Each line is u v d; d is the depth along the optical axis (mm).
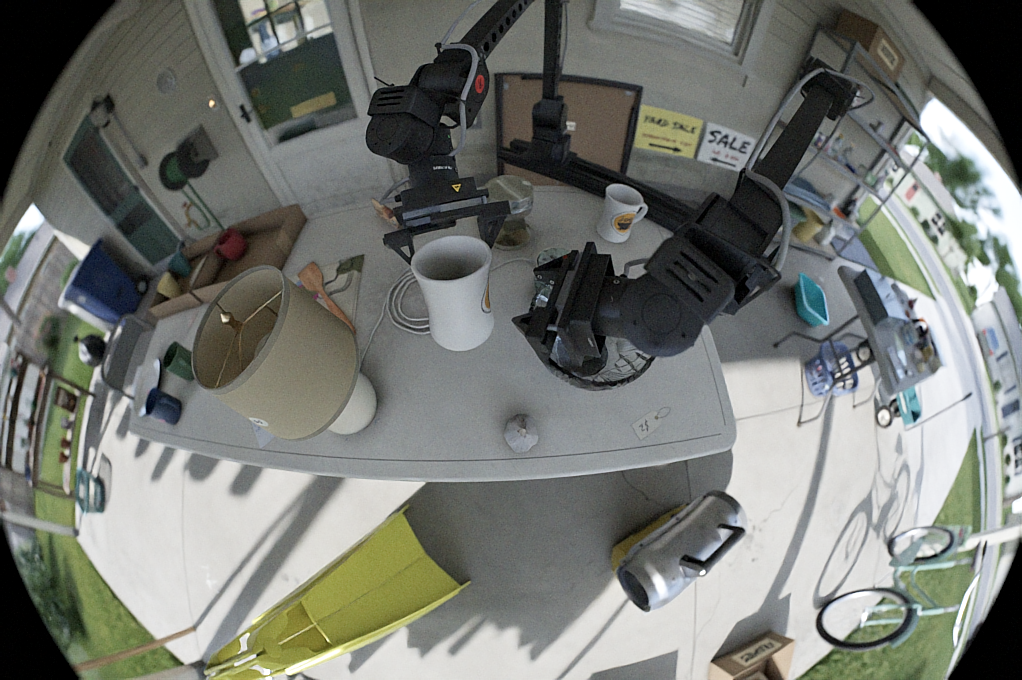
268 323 344
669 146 1476
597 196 759
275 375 232
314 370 277
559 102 567
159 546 790
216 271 654
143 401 471
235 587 827
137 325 704
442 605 932
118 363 590
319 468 463
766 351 1398
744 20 577
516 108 1312
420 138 237
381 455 479
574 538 1055
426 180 282
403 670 780
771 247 1790
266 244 702
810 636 657
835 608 691
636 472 1159
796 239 1740
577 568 1003
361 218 726
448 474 470
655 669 769
